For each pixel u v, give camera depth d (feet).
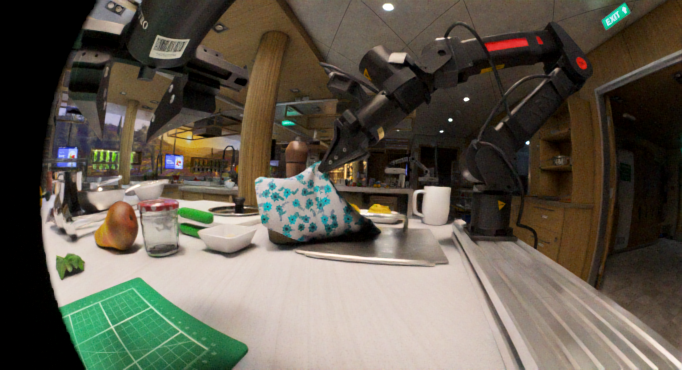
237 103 10.832
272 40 5.133
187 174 16.958
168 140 13.593
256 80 5.160
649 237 7.925
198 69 0.297
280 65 5.593
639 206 7.883
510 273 0.560
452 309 0.556
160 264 0.494
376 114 0.988
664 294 2.954
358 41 6.825
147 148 10.927
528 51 0.885
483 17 4.906
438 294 0.649
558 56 0.901
